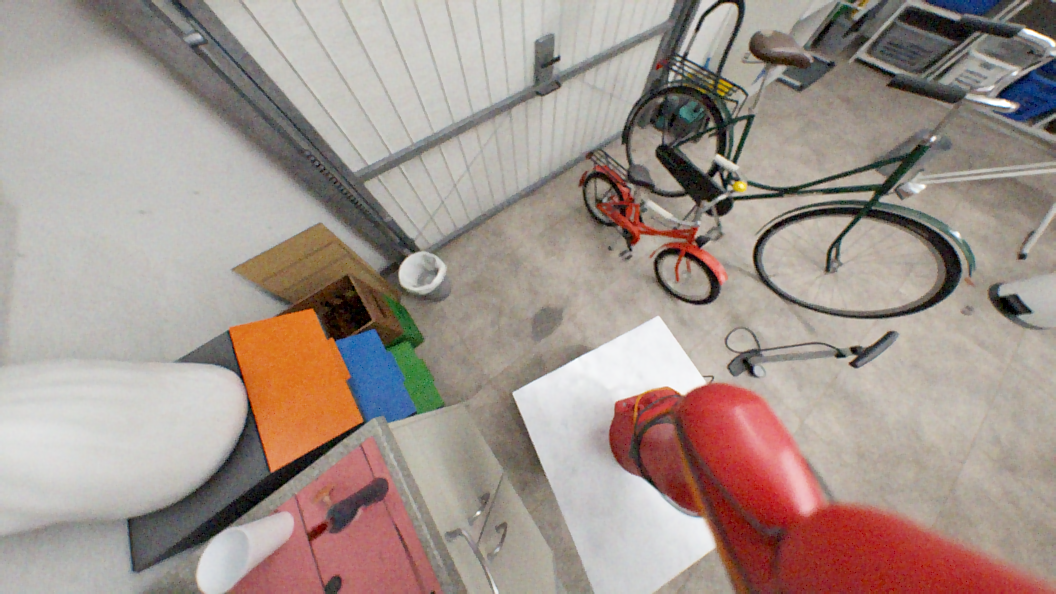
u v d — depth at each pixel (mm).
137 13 493
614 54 1422
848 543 138
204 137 736
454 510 611
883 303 1529
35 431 322
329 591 410
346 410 616
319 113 846
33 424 323
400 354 1224
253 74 672
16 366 367
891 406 1302
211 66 607
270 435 525
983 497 1142
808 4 1586
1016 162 1987
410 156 1114
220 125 738
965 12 2027
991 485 1159
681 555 485
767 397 1332
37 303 552
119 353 619
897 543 127
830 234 1737
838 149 2073
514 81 1205
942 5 2084
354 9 725
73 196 665
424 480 585
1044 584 100
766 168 1999
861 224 1767
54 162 611
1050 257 1636
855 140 2114
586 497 524
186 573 430
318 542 443
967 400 1305
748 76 2005
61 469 329
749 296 1563
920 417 1279
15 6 466
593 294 1588
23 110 542
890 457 1213
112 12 478
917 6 2140
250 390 557
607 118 1903
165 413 425
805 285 1586
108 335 622
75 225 703
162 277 827
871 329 1466
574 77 1383
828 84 2439
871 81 2451
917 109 2269
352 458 494
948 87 619
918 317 1490
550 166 1893
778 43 955
